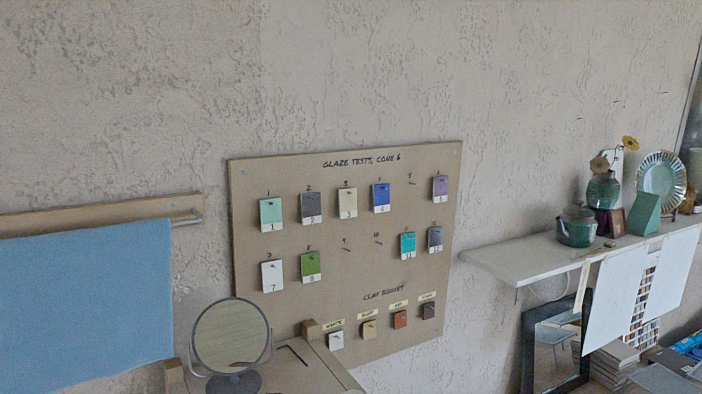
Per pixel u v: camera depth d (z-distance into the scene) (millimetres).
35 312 774
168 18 852
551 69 1458
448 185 1331
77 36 787
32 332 780
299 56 1007
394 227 1265
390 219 1250
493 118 1379
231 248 1045
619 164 1788
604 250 1506
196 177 959
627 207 1956
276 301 1128
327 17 1019
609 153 1744
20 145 786
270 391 987
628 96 1731
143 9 827
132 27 826
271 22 955
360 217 1194
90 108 826
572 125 1596
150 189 918
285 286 1129
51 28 765
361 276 1251
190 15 870
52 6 758
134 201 890
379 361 1406
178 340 1037
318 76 1044
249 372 1030
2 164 780
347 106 1105
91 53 804
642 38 1675
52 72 782
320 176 1097
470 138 1351
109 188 878
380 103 1153
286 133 1042
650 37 1701
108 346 849
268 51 969
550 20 1394
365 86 1117
